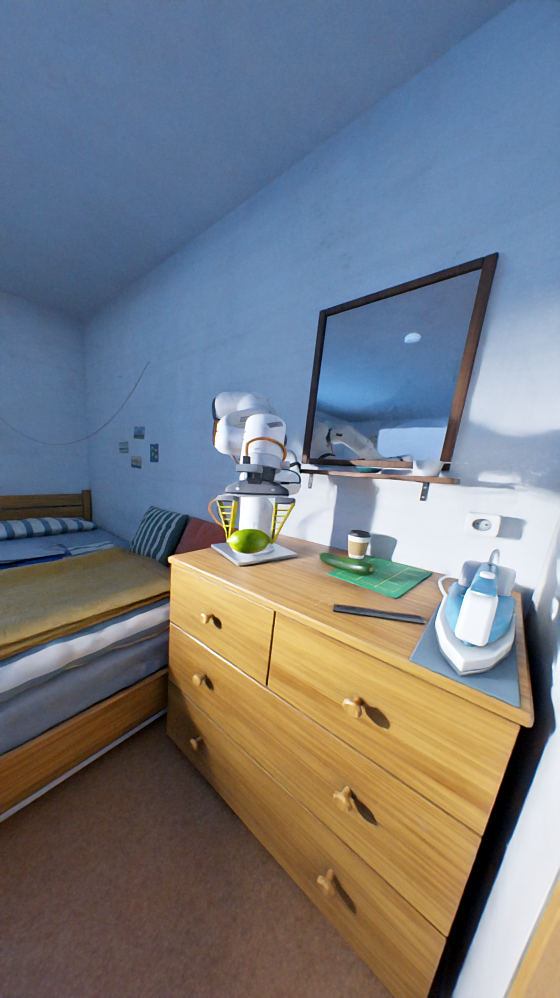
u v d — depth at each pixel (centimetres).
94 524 205.8
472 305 67.4
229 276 116.3
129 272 152.9
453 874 38.7
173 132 86.5
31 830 67.9
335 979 50.6
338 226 86.5
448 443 72.5
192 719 77.9
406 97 72.5
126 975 49.7
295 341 99.9
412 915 43.0
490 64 62.3
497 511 69.2
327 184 87.4
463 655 37.3
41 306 193.4
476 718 35.1
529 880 27.4
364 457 87.3
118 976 49.5
